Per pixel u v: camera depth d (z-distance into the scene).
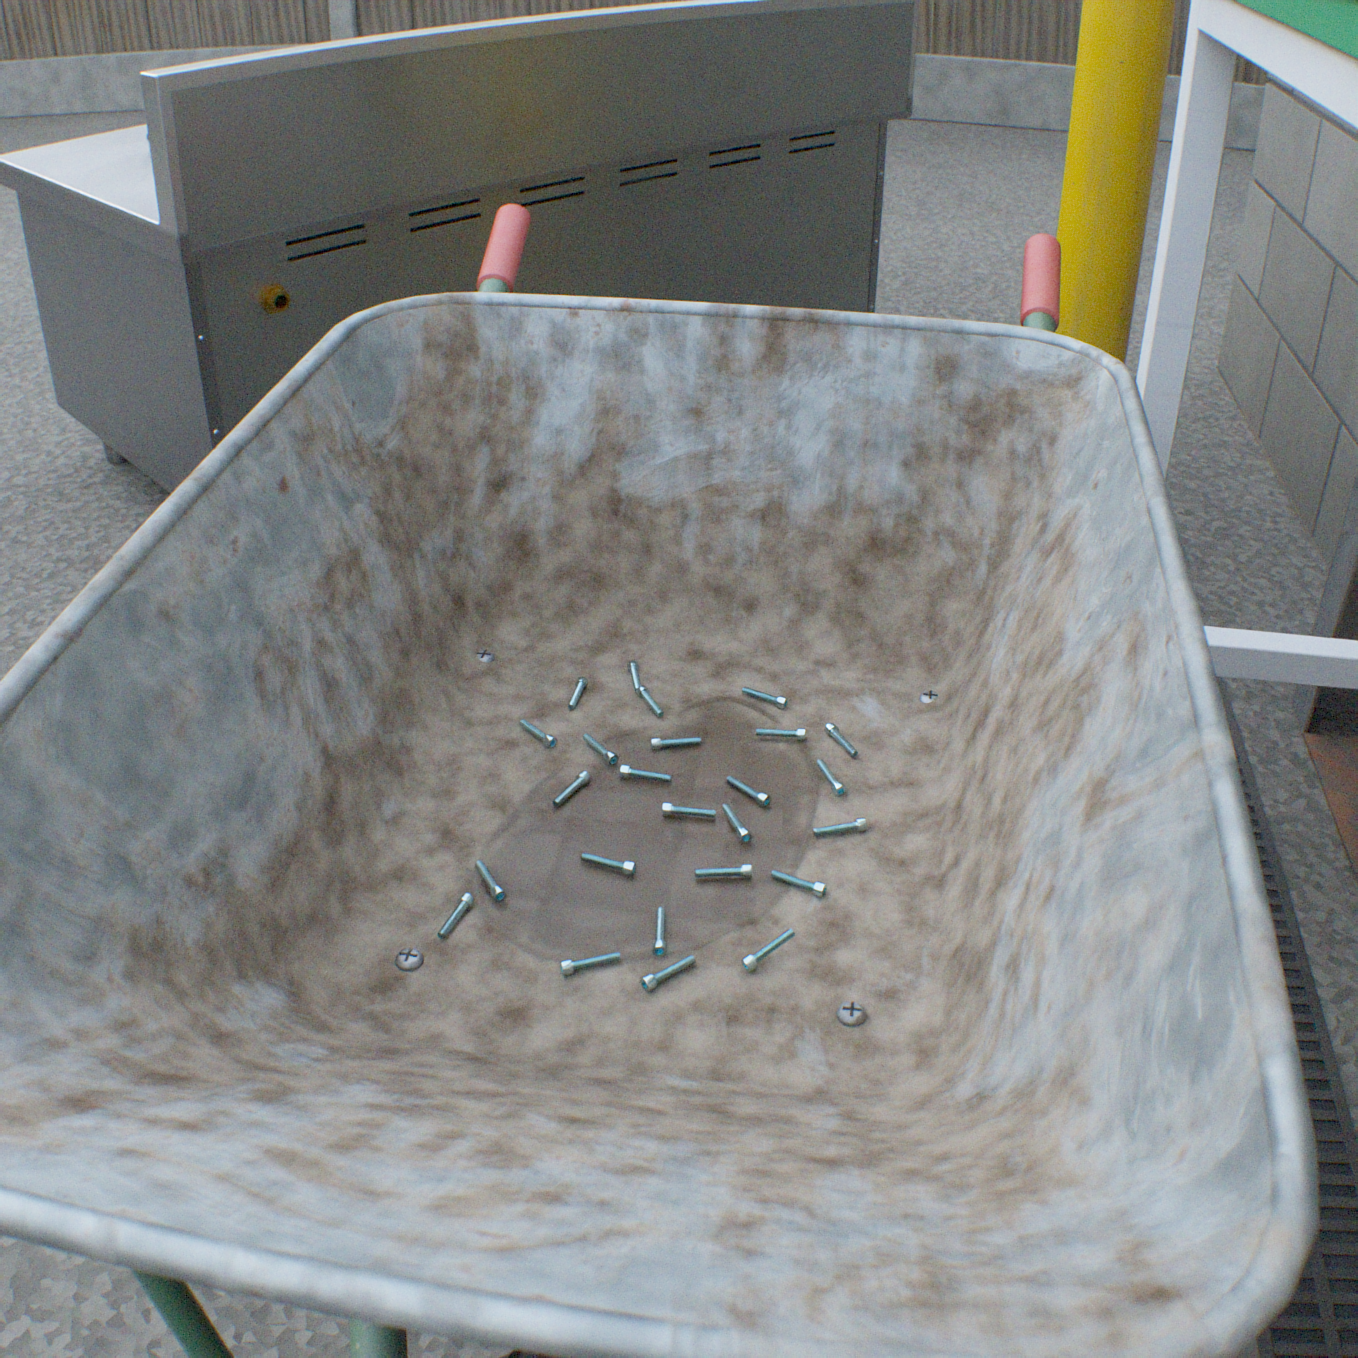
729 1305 0.375
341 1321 0.952
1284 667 1.361
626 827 0.926
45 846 0.606
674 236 2.135
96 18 5.162
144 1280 0.485
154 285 1.684
